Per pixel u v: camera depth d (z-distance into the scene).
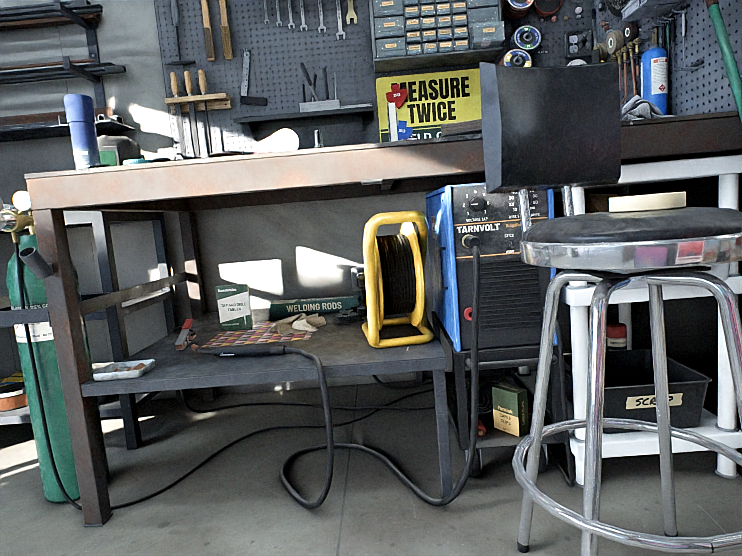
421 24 1.965
